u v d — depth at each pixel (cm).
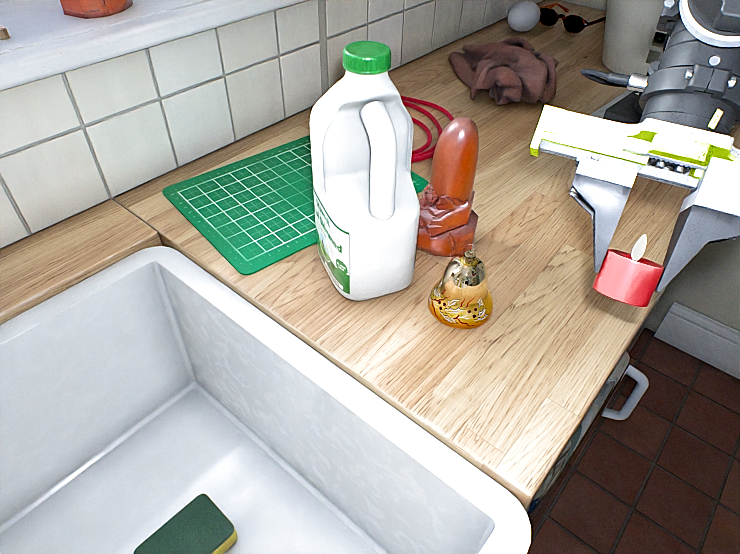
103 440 69.1
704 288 156.6
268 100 81.8
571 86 99.7
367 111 45.4
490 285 59.1
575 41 117.8
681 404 155.3
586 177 36.3
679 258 35.1
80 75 58.9
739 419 151.9
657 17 93.0
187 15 63.2
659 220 69.1
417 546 54.4
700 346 165.1
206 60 70.2
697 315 161.7
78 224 65.0
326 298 56.9
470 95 94.0
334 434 53.6
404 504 51.1
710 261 151.3
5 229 60.3
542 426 46.2
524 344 53.0
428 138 82.0
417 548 54.7
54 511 64.0
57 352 57.8
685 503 133.3
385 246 51.9
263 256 61.2
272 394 59.5
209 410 74.9
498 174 76.2
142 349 67.2
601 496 134.1
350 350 51.8
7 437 57.7
